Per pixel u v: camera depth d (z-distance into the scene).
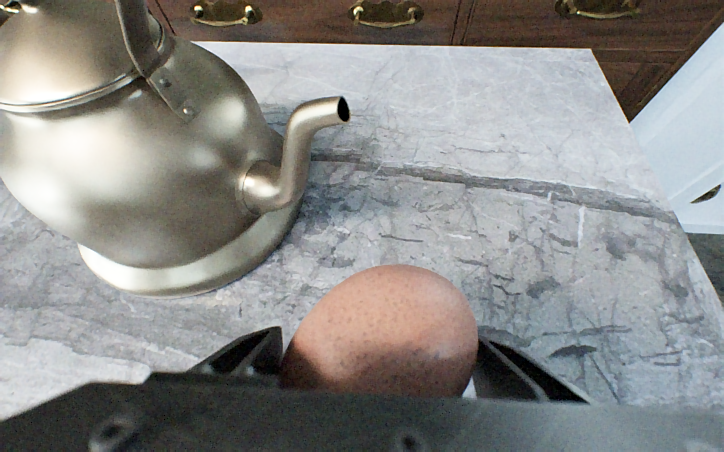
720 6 0.459
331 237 0.292
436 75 0.416
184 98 0.190
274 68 0.435
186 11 0.523
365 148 0.350
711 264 1.082
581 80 0.401
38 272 0.282
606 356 0.232
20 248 0.296
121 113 0.174
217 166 0.206
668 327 0.241
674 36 0.499
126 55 0.171
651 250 0.275
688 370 0.226
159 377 0.052
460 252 0.280
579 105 0.376
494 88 0.398
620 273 0.265
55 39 0.160
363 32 0.531
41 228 0.307
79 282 0.276
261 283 0.270
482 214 0.300
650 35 0.500
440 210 0.304
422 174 0.328
